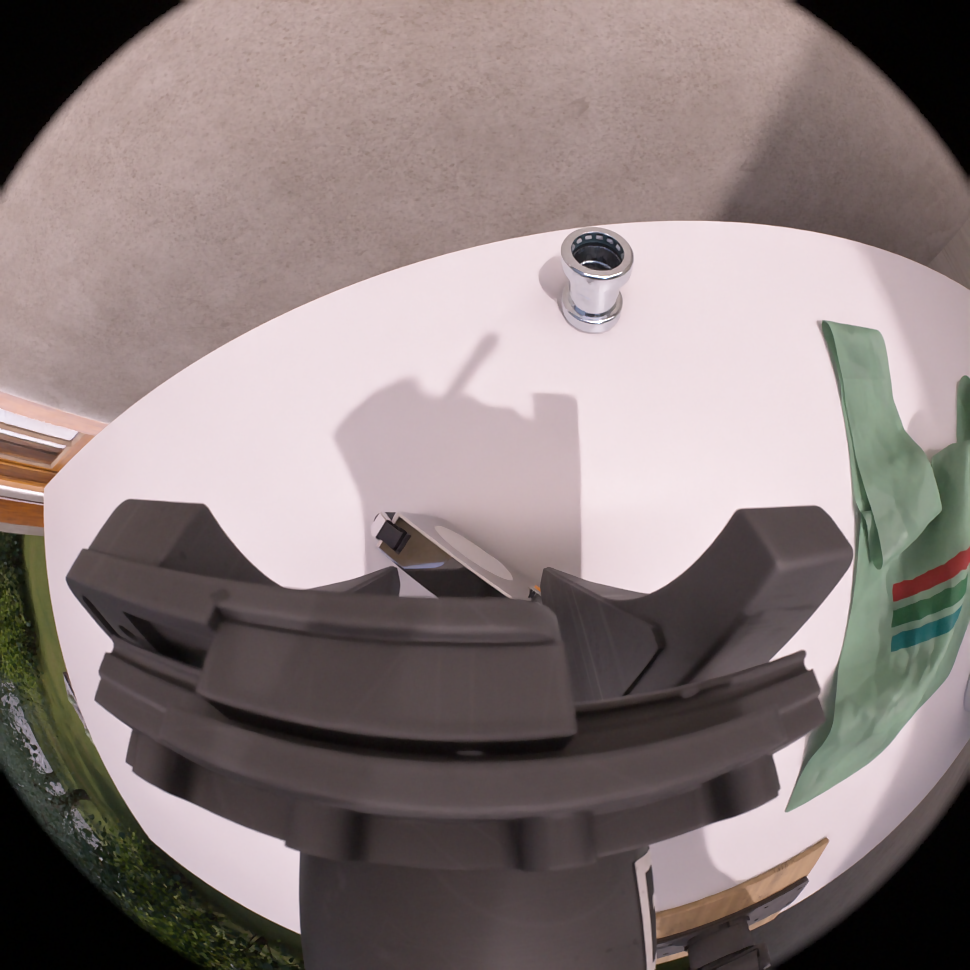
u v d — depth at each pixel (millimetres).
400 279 214
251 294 395
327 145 221
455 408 197
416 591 190
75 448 719
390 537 133
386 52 136
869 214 233
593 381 187
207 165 182
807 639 149
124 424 259
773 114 156
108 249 195
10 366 189
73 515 277
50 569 299
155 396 250
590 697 88
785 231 175
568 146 266
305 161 231
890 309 152
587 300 166
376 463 201
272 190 251
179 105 96
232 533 214
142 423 251
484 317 201
